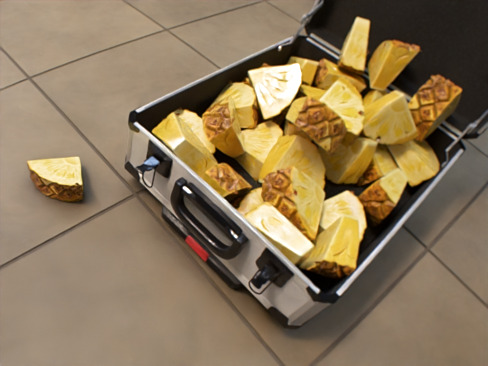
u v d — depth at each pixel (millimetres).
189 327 479
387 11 515
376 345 465
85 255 528
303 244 388
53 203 570
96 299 497
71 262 522
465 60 466
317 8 554
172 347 466
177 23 831
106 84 709
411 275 518
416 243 547
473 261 531
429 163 494
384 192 423
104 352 462
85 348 464
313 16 584
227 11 875
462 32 453
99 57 753
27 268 517
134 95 694
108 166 609
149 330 477
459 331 473
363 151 480
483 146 668
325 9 584
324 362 455
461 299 498
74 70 730
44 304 492
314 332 475
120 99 687
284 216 436
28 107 674
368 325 479
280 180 435
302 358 458
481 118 436
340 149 510
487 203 593
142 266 521
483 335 469
